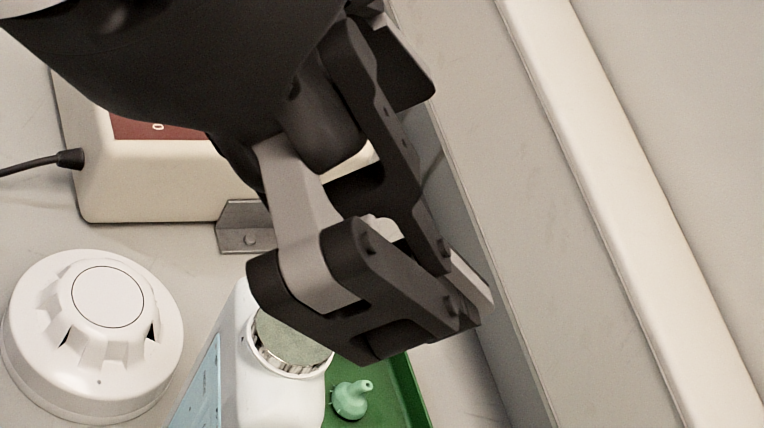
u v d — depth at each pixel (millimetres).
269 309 289
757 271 703
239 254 882
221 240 879
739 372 700
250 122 286
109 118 808
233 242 882
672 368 687
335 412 835
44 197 852
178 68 267
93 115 818
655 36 771
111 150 799
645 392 704
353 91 311
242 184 857
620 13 798
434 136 956
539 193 785
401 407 855
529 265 794
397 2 923
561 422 769
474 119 843
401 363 859
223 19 260
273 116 286
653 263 723
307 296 288
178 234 874
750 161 706
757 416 686
